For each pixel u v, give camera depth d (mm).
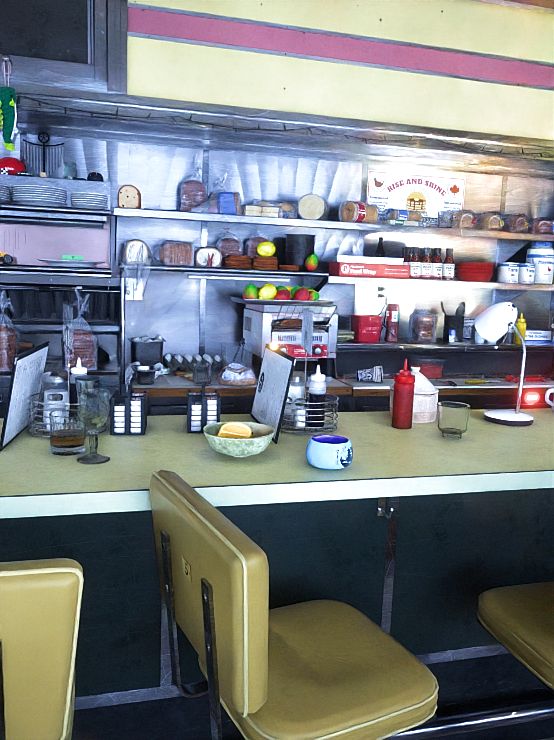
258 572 899
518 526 1827
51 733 871
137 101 2743
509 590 1519
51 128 2948
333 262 3306
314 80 2925
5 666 832
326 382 2966
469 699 1873
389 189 3567
